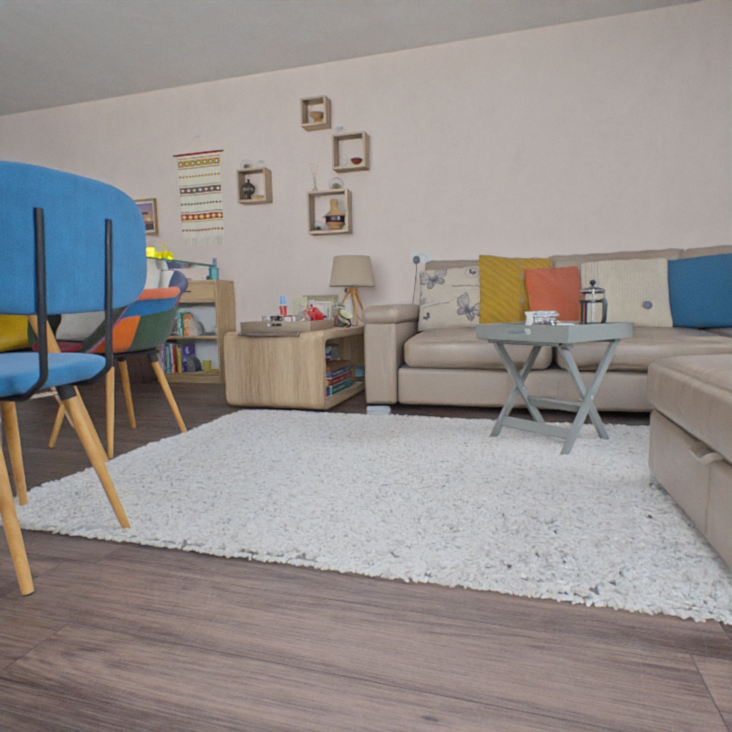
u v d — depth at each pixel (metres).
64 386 1.220
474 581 1.018
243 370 2.897
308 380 2.791
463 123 3.532
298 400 2.823
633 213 3.307
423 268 3.730
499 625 0.908
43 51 3.515
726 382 1.022
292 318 3.009
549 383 2.543
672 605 0.931
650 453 1.562
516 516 1.324
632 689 0.752
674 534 1.203
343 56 3.661
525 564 1.071
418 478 1.627
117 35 3.330
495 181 3.519
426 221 3.683
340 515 1.345
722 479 1.019
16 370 1.037
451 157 3.582
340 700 0.741
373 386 2.783
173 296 2.089
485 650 0.843
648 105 3.211
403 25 3.274
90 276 1.084
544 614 0.938
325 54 3.628
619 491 1.488
